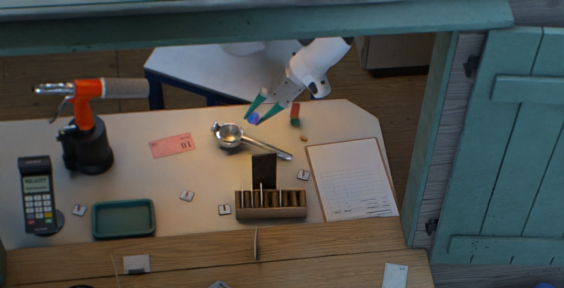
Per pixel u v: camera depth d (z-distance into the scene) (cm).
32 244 271.1
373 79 439.6
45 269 262.5
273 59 326.5
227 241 272.3
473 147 232.1
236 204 278.2
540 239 264.0
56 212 267.6
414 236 272.8
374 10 195.9
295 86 266.5
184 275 265.4
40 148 288.4
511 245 264.3
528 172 240.8
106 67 429.1
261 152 295.1
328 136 300.7
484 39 212.0
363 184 291.7
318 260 271.8
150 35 186.9
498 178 242.4
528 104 220.1
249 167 291.7
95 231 272.6
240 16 191.7
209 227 279.3
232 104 320.5
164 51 323.9
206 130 297.6
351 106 307.8
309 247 273.8
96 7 185.1
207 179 288.0
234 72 321.9
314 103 307.1
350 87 435.9
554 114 223.2
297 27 191.6
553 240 264.2
